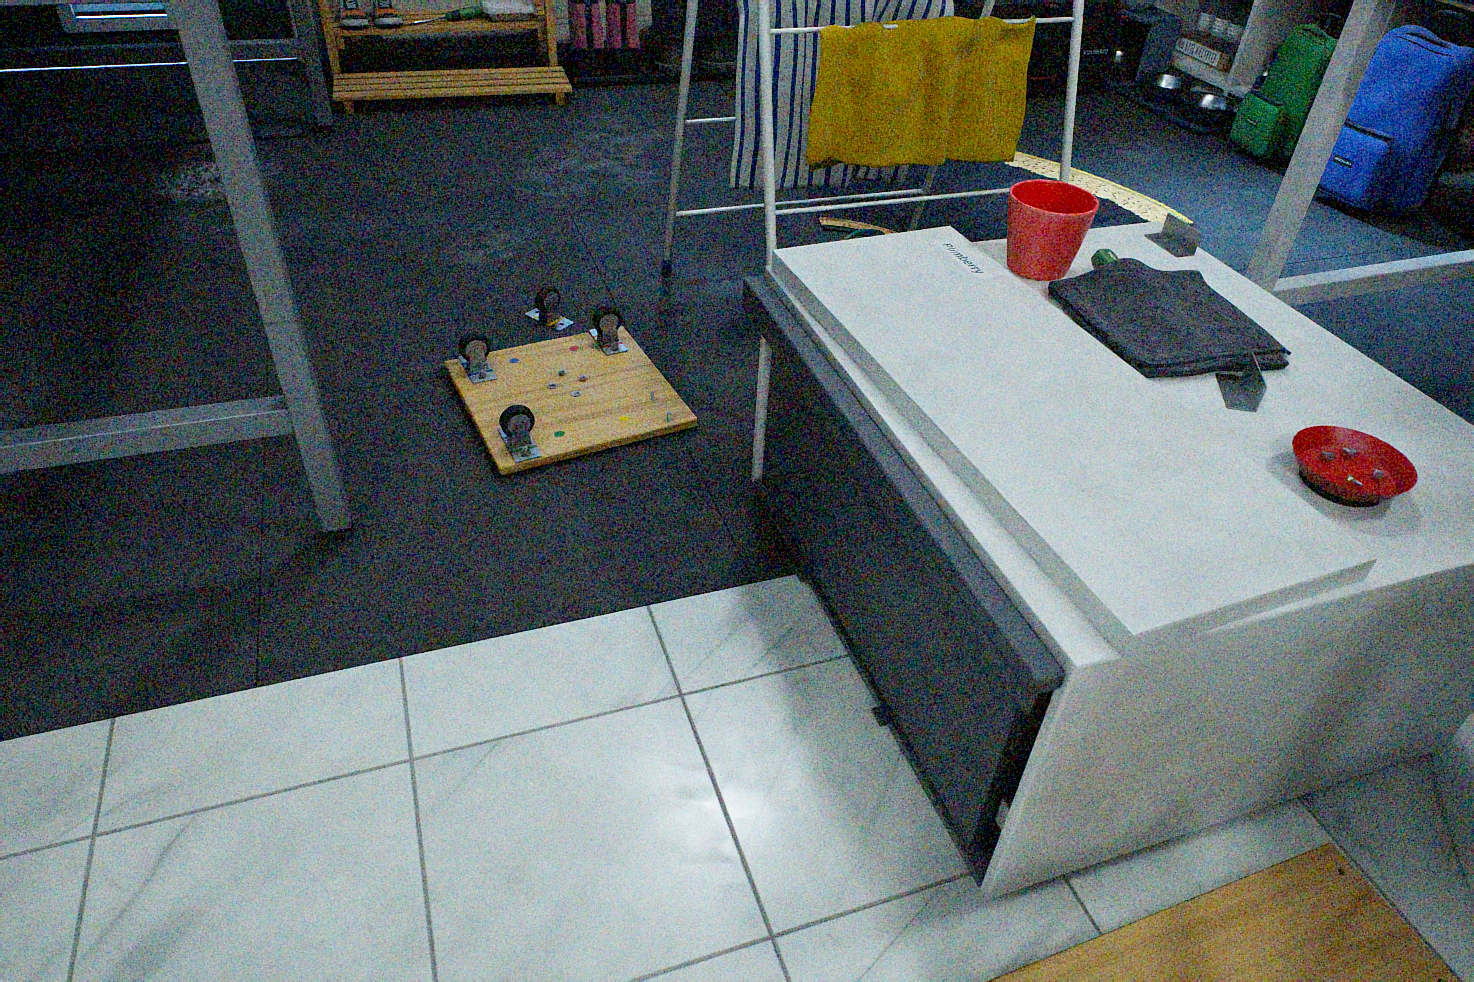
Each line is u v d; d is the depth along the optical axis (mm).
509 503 1422
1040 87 2992
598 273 1984
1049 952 949
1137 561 809
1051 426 955
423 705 1138
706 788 1071
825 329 1131
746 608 1283
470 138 2521
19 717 1097
